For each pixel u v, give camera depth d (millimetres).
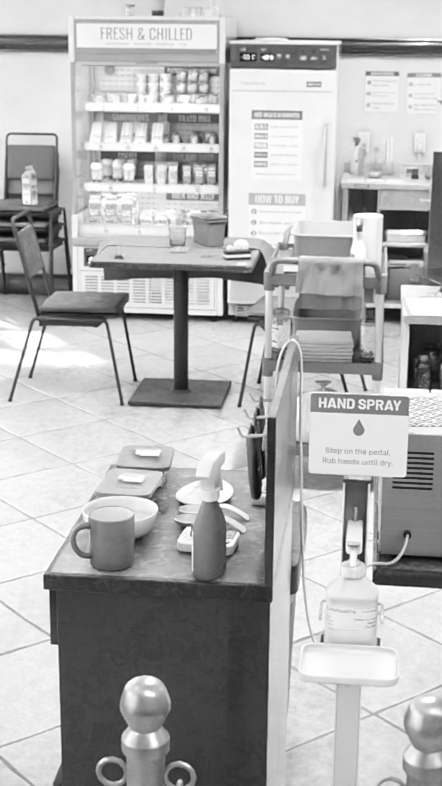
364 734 3426
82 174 8627
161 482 2751
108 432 5918
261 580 2273
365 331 5088
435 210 5143
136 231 8005
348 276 4889
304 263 4897
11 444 5738
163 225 7978
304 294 4963
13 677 3705
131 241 6529
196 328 7933
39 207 8130
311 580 4375
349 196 8364
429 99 8247
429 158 8347
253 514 2577
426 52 8158
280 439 2288
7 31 8434
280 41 7726
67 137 8573
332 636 2049
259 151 7751
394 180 7964
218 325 8017
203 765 2362
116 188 8105
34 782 3194
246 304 8068
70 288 8760
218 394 6446
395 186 7826
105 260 6026
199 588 2263
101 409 6267
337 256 5251
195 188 8049
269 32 8252
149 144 8039
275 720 2542
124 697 1676
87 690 2348
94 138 8126
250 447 2316
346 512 2110
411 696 3622
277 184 7791
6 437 5832
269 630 2277
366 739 3402
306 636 3974
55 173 8480
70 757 2389
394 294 8136
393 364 7143
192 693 2326
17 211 8177
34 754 3316
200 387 6566
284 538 2525
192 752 2357
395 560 2654
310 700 3596
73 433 5899
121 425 6022
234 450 5686
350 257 5043
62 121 8549
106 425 6020
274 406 2228
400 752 3342
